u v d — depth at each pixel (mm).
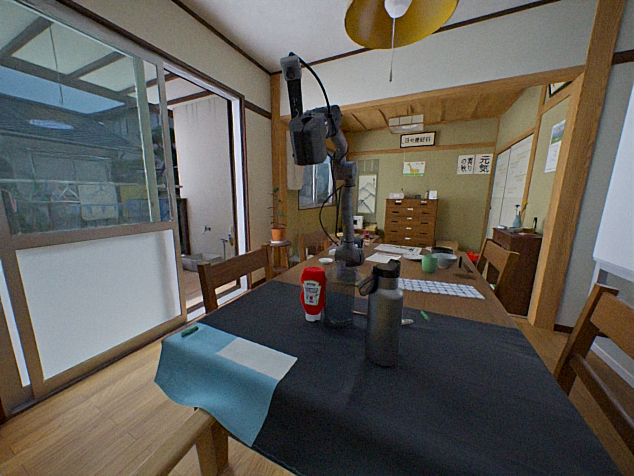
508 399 425
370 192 5073
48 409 1166
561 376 687
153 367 1452
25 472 903
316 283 652
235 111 2315
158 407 1181
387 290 482
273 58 2326
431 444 345
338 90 2328
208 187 3344
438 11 915
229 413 431
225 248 3388
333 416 392
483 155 4112
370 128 4794
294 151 431
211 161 3238
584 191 1679
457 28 1847
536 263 2004
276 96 2630
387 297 474
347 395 426
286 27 1893
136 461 942
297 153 421
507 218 3167
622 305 544
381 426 372
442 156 4386
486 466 318
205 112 3145
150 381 1344
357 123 4464
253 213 2577
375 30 1038
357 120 4227
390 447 348
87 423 1096
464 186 4309
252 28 1907
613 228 1273
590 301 640
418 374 483
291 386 447
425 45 1956
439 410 402
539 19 1643
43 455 962
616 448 1003
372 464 344
